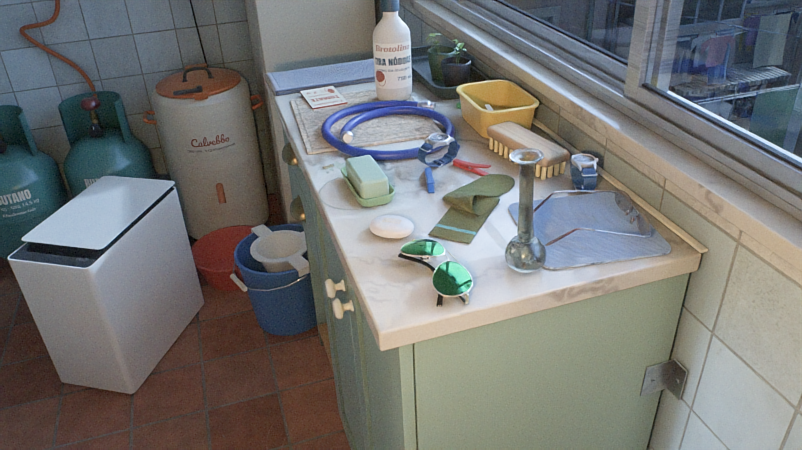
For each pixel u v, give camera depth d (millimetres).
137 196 1879
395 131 1224
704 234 867
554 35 1290
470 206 948
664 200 935
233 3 2403
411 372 812
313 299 2017
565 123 1159
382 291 813
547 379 902
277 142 2279
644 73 1003
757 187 807
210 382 1882
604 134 1026
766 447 829
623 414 1006
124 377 1802
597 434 1010
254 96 2431
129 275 1768
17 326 2122
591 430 999
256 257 1947
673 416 1015
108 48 2340
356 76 1482
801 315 736
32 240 1691
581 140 1119
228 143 2280
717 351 886
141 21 2331
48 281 1661
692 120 909
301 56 2156
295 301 1970
